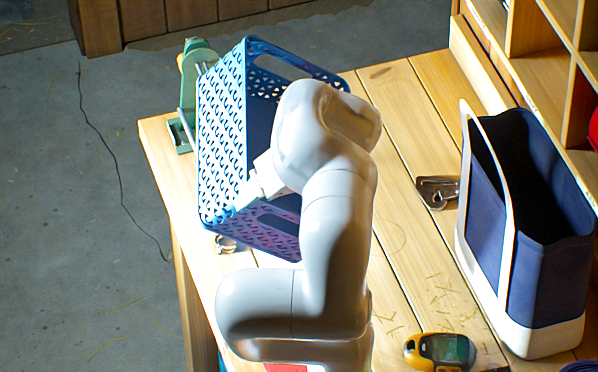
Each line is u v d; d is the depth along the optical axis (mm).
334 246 1821
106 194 3827
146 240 3728
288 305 1868
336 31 4195
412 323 2421
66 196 3825
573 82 1986
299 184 1925
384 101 2741
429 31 4188
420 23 4209
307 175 1915
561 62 2174
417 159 2648
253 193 2190
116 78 4094
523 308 2298
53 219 3777
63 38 4200
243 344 1971
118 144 3937
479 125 2170
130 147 3929
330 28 4204
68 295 3623
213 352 3071
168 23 4166
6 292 3633
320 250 1826
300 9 4252
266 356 2074
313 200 1870
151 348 3519
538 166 2399
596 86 1916
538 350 2353
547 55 2184
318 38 4179
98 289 3633
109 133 3963
